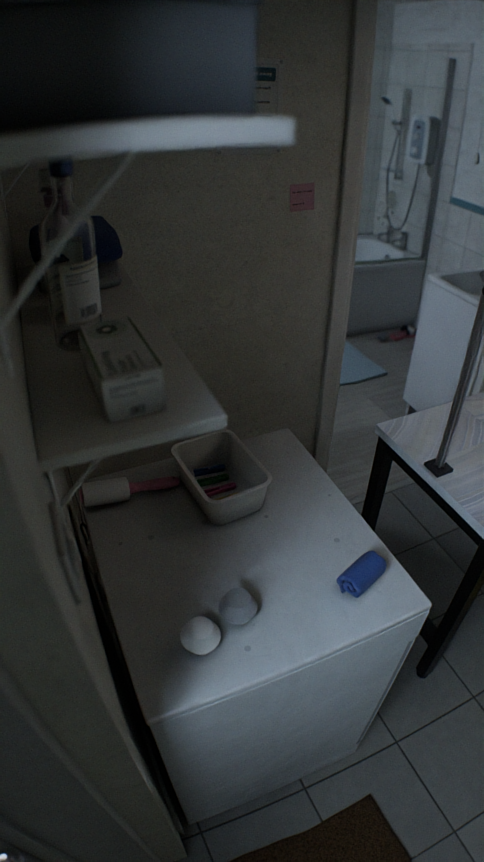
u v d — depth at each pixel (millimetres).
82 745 522
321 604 899
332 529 1046
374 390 3071
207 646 784
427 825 1216
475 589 1286
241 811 1271
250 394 1635
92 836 665
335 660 854
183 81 315
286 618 875
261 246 1352
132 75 300
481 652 1676
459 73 2673
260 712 866
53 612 372
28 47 264
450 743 1416
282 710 904
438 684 1587
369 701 1106
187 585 930
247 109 344
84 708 474
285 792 1317
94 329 673
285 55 1065
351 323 3559
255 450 1250
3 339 405
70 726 486
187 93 322
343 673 912
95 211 1123
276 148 1199
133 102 312
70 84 288
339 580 906
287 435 1300
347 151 1261
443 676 1610
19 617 360
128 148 291
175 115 328
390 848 1160
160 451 1618
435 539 2121
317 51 1084
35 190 1038
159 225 1207
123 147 290
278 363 1609
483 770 1334
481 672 1612
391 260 3396
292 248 1392
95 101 302
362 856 1152
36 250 879
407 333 3647
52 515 533
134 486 1092
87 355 633
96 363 598
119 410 598
